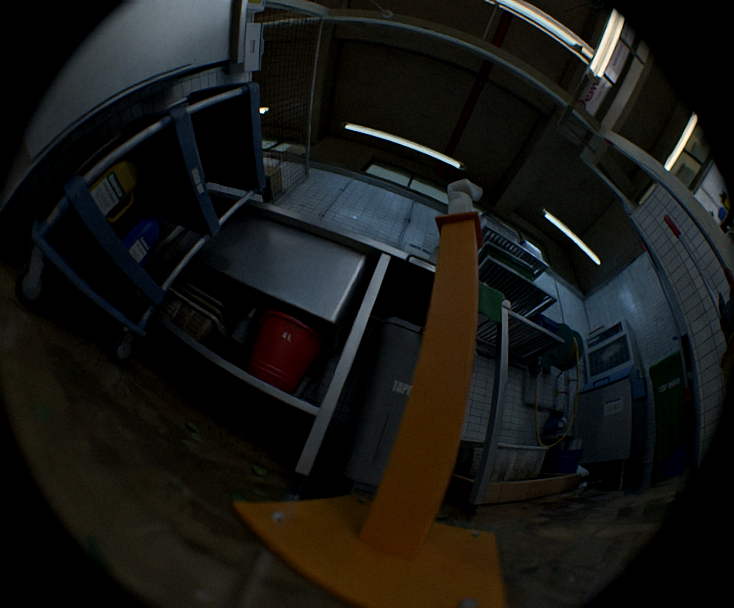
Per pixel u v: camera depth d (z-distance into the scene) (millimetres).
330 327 746
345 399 1092
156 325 818
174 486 145
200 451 305
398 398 668
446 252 532
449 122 2044
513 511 379
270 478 372
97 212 188
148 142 319
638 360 876
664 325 639
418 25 632
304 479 463
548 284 1990
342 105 2249
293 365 683
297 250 812
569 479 517
